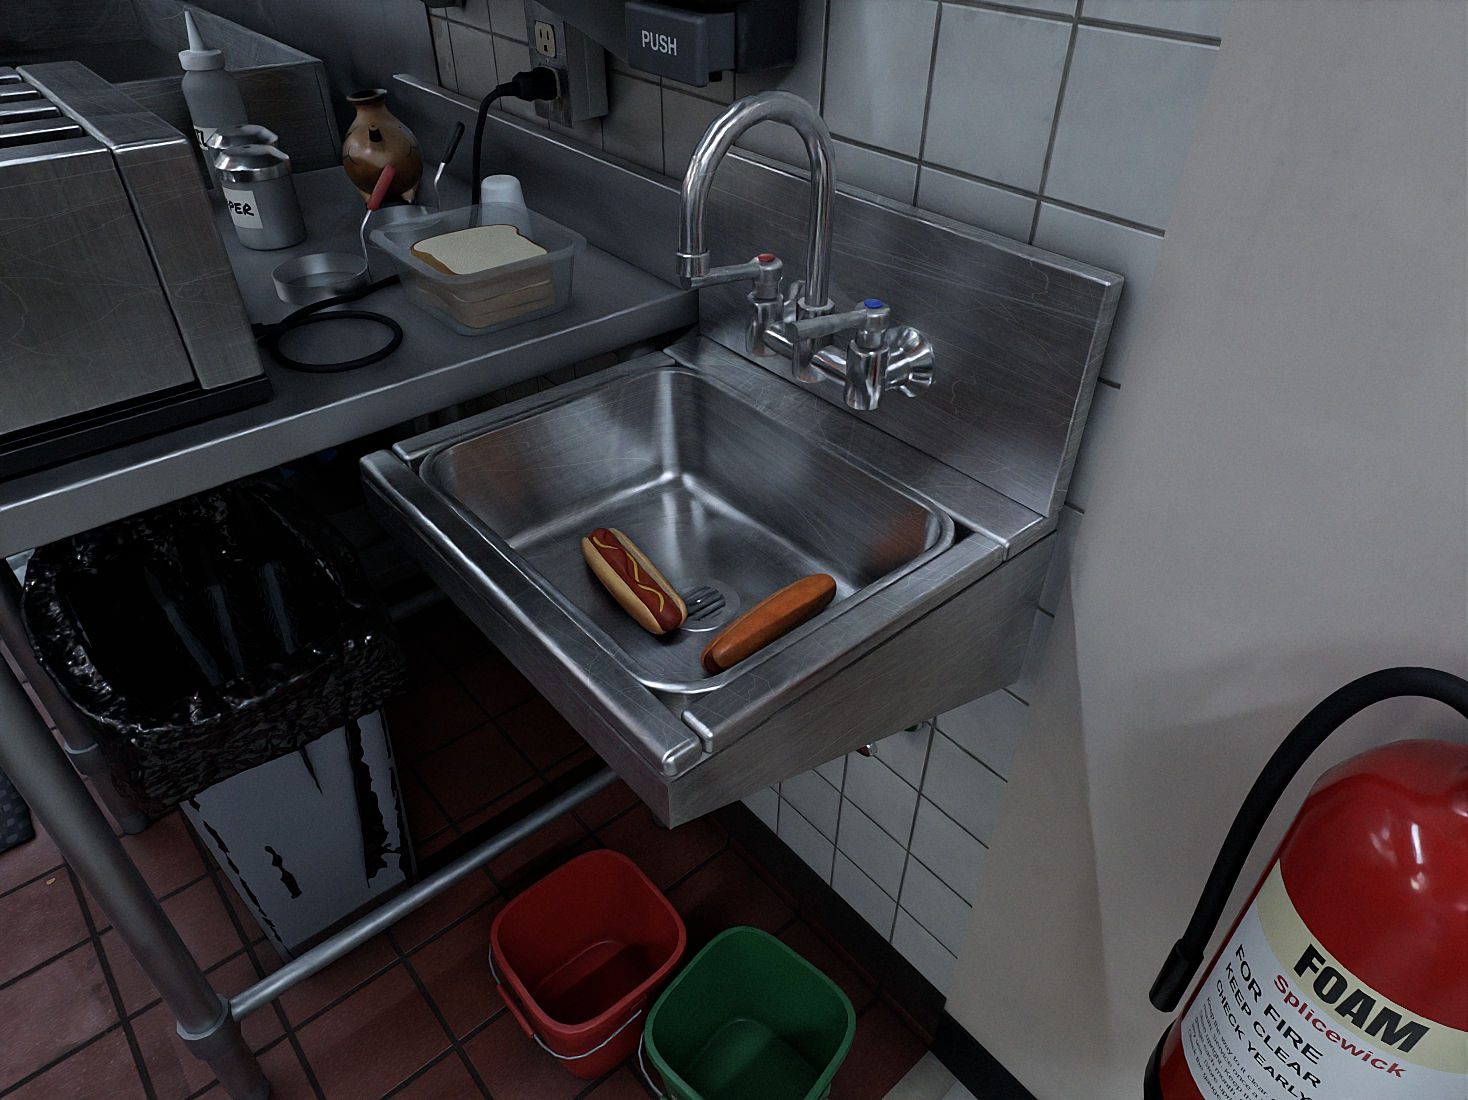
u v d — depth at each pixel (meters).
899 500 0.772
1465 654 0.571
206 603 1.289
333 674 1.046
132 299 0.677
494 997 1.311
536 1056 1.250
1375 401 0.554
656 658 0.798
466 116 1.184
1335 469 0.585
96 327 0.671
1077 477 0.731
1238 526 0.647
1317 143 0.525
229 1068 1.125
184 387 0.768
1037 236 0.676
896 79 0.715
